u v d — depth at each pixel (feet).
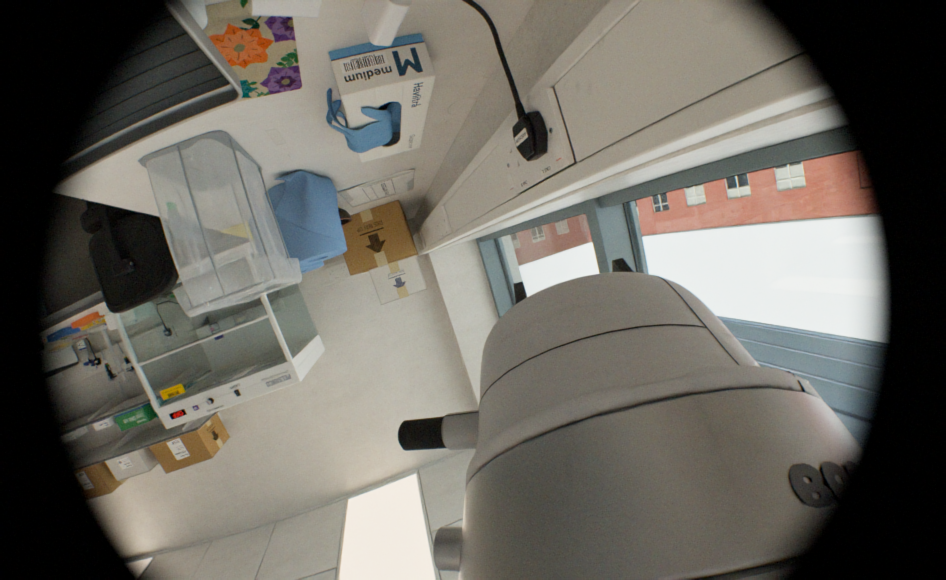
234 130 1.258
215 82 0.531
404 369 6.705
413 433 0.275
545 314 0.249
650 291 0.229
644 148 0.708
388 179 3.003
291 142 1.611
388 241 4.238
